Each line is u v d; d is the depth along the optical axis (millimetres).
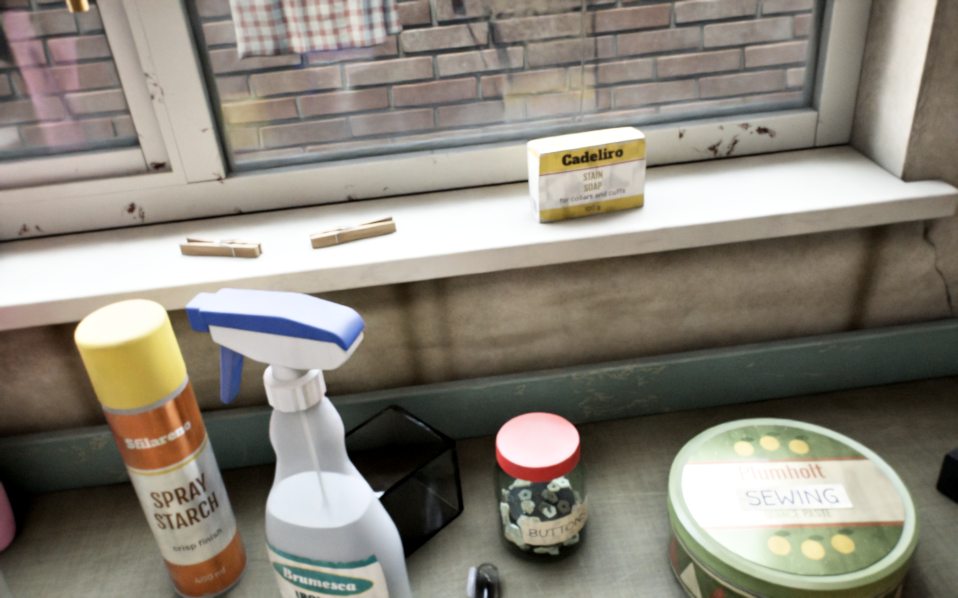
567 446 581
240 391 719
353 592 519
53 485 722
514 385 716
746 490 570
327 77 2168
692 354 726
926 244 712
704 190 695
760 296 722
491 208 700
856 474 575
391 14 1856
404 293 685
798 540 529
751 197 675
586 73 2231
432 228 675
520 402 726
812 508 551
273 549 525
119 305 531
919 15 634
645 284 704
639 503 656
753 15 2197
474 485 690
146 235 712
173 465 544
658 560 605
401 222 691
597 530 635
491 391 717
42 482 719
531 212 686
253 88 2169
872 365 744
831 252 706
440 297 691
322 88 2182
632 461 699
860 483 567
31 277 658
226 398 487
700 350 731
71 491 726
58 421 717
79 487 726
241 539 628
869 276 723
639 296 710
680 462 600
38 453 703
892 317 749
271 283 634
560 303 705
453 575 609
